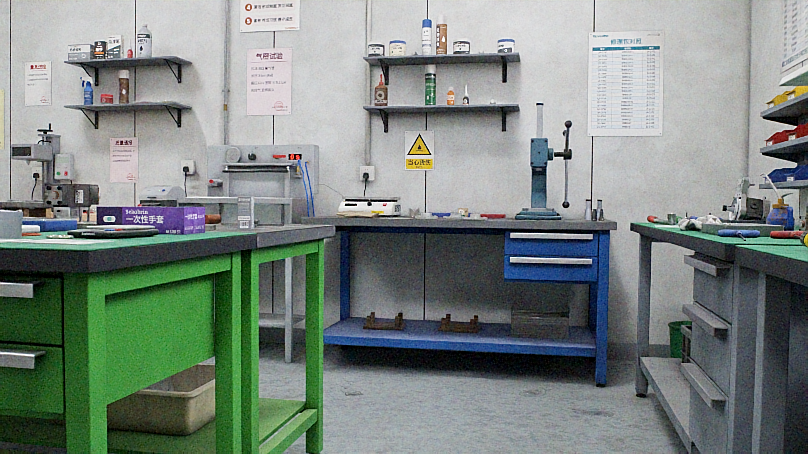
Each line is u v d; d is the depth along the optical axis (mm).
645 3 4050
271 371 3787
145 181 4711
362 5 4378
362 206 3930
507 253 3580
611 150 4118
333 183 4455
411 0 4317
